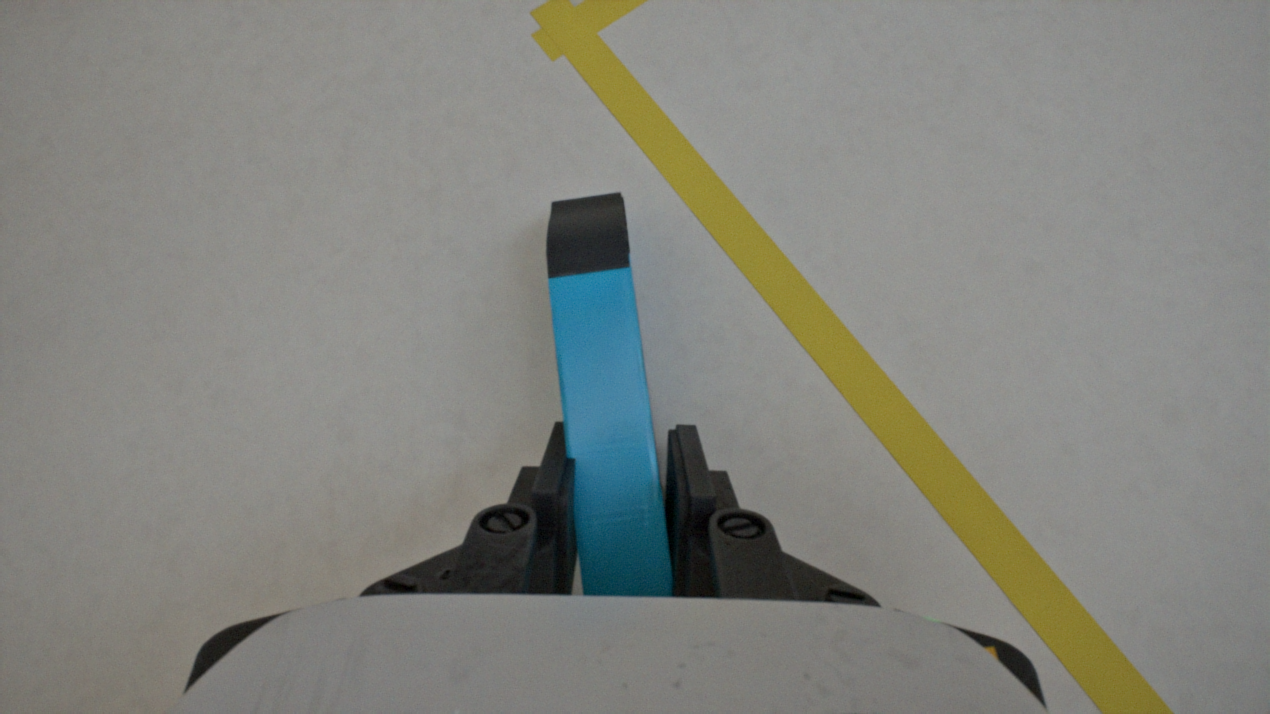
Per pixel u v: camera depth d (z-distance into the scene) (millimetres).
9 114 208
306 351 180
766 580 93
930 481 160
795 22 198
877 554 157
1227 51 187
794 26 198
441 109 198
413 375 176
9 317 189
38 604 166
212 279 188
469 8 208
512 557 97
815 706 59
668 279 179
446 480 168
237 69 207
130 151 201
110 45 213
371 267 185
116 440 176
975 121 186
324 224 190
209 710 59
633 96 195
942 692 63
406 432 172
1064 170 180
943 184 181
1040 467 160
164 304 187
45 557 169
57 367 183
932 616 152
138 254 191
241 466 172
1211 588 150
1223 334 165
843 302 174
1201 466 157
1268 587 149
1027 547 155
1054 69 189
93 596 166
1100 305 169
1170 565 152
